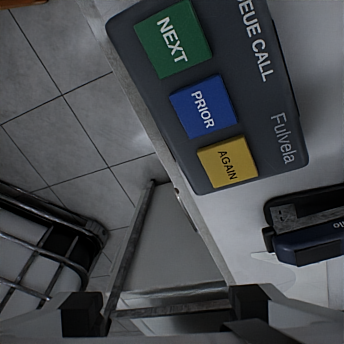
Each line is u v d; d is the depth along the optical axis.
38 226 1.490
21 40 1.085
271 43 0.144
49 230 1.461
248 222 0.257
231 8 0.137
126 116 1.225
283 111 0.164
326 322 0.062
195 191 0.209
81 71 1.132
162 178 1.398
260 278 0.303
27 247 1.339
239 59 0.151
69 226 1.526
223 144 0.177
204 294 0.860
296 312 0.071
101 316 0.095
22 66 1.149
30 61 1.132
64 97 1.209
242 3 0.135
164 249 1.003
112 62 0.208
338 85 0.177
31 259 1.305
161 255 0.985
